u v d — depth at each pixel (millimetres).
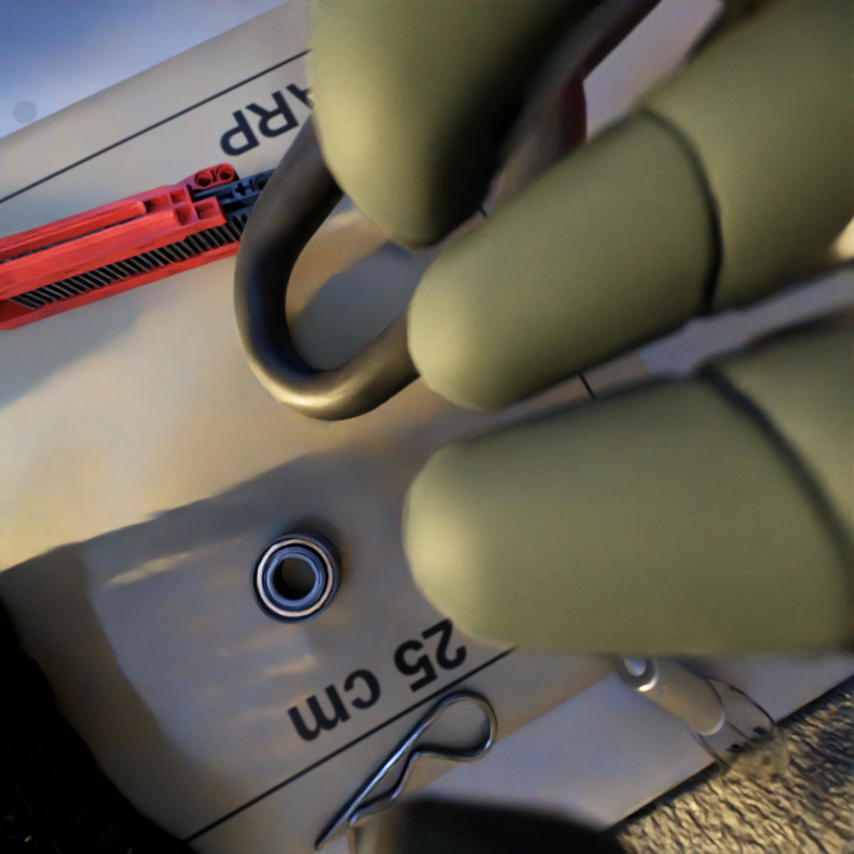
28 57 110
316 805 93
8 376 102
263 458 101
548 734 97
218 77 109
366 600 98
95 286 100
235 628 97
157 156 107
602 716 97
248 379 102
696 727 81
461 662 96
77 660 96
